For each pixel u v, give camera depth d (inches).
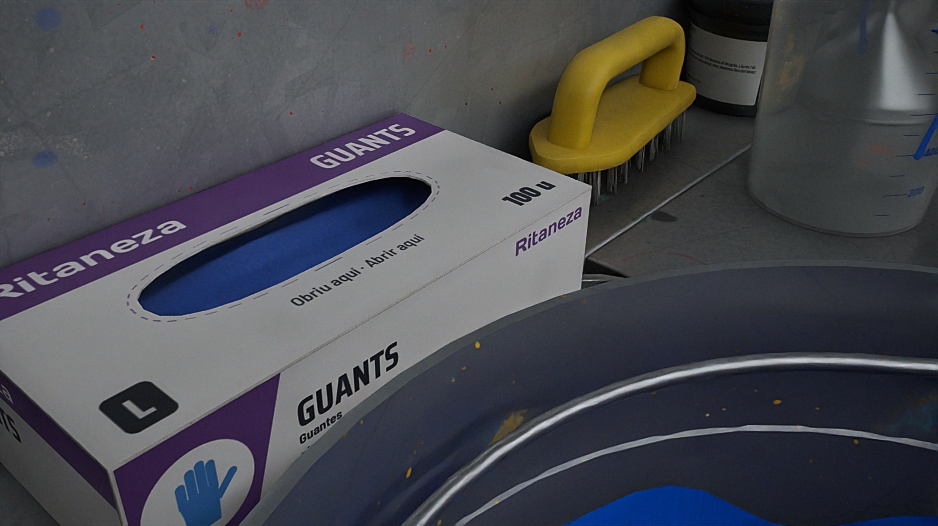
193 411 10.33
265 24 14.78
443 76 18.73
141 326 11.71
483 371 8.09
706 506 10.64
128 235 13.69
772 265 9.00
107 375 10.85
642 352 9.20
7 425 11.87
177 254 13.25
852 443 10.20
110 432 10.02
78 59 12.60
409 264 13.13
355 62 16.65
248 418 10.90
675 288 8.89
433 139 16.95
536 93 21.63
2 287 12.43
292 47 15.39
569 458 9.57
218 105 14.67
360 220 16.10
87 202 13.54
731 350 9.50
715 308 9.16
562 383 8.92
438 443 8.04
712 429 10.08
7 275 12.69
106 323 11.75
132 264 12.99
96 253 13.23
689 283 8.90
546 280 15.42
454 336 13.81
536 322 8.27
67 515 11.65
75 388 10.64
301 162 15.99
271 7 14.75
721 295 9.09
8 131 12.24
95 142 13.27
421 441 7.83
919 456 10.08
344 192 17.03
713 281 8.96
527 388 8.64
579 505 10.07
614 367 9.16
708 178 21.67
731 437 10.20
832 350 9.56
